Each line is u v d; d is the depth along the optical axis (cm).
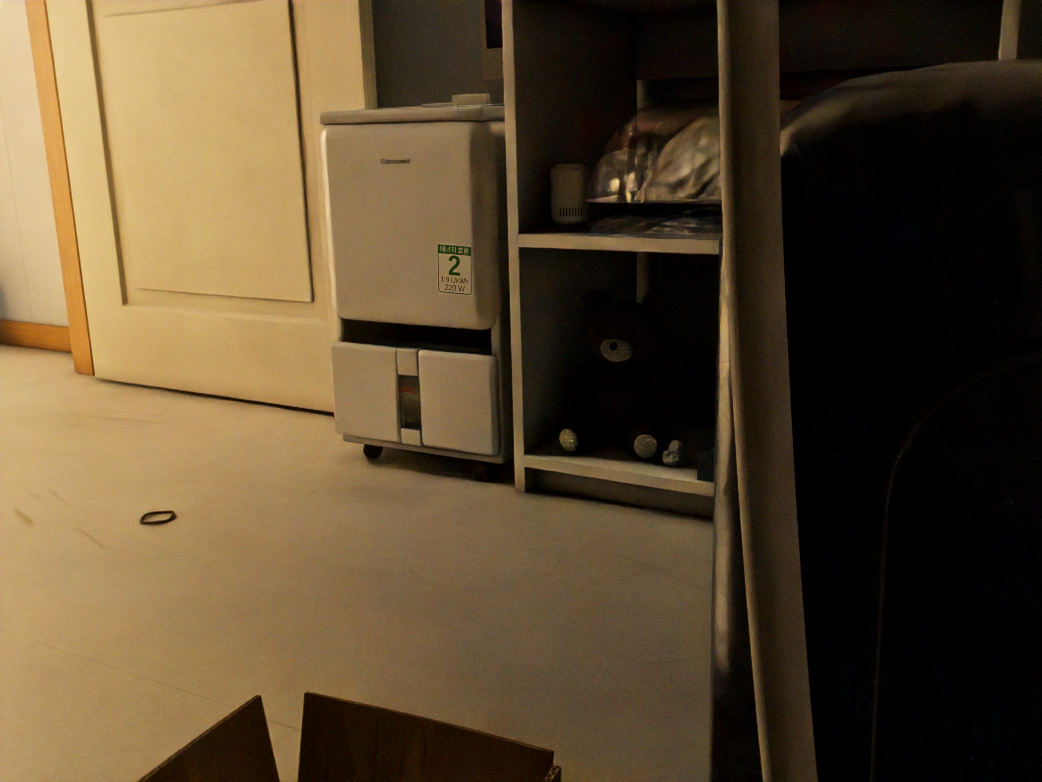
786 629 12.0
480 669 107.3
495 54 191.0
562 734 95.5
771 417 11.5
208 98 202.6
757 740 29.2
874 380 25.0
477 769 64.5
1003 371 23.4
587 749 93.1
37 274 272.5
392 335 183.7
